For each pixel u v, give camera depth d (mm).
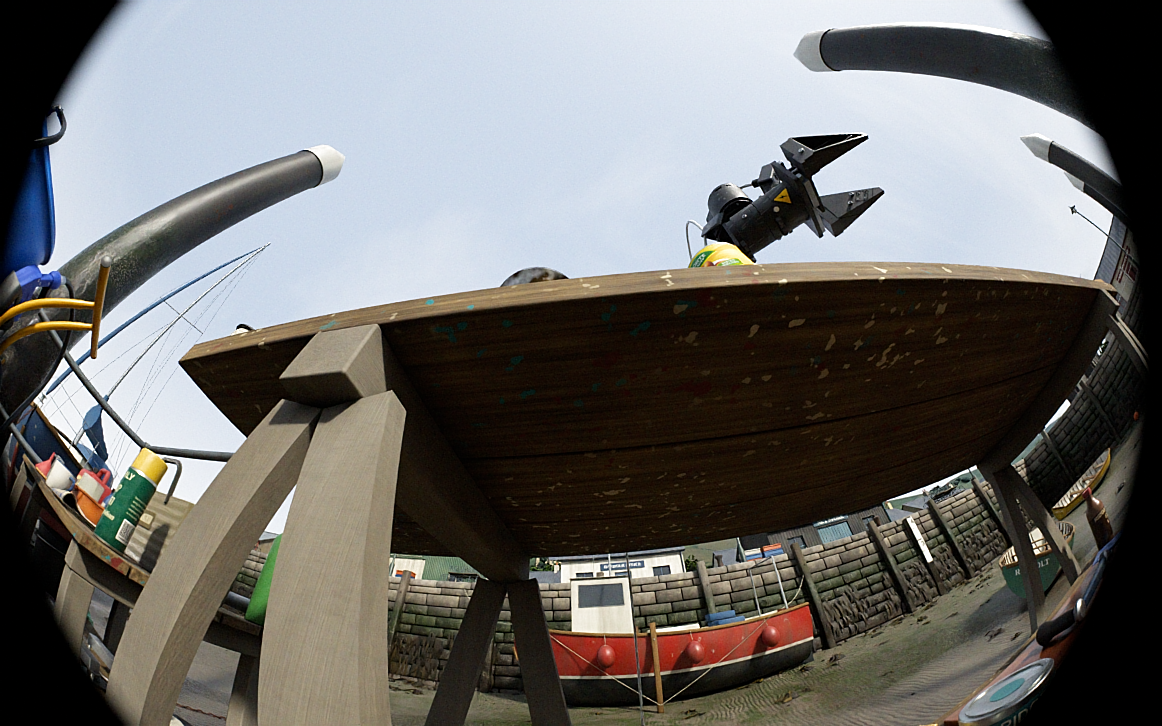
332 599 116
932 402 350
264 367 279
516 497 451
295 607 110
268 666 86
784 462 417
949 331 264
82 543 134
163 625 83
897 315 251
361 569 128
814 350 279
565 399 314
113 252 866
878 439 400
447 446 353
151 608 88
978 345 278
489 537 439
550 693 416
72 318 339
